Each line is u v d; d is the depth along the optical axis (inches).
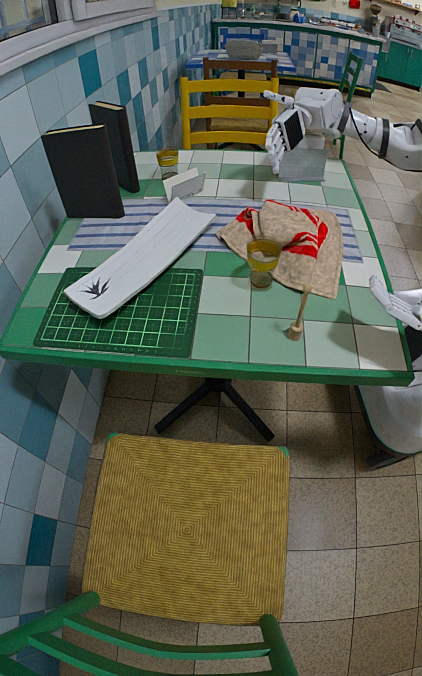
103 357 20.00
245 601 21.17
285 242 22.65
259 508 25.42
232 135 48.57
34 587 27.25
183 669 28.93
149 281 21.99
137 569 22.68
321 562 36.71
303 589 34.85
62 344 20.43
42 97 24.71
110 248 25.41
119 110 22.84
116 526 24.54
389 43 147.30
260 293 22.52
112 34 34.29
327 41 118.32
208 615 20.50
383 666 27.00
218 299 22.28
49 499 33.29
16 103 21.32
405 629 29.74
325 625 31.76
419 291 41.70
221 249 24.93
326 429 46.98
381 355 19.72
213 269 23.82
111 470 27.13
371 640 29.66
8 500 25.60
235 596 21.45
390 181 86.09
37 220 29.15
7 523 24.89
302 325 19.77
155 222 24.99
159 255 23.81
